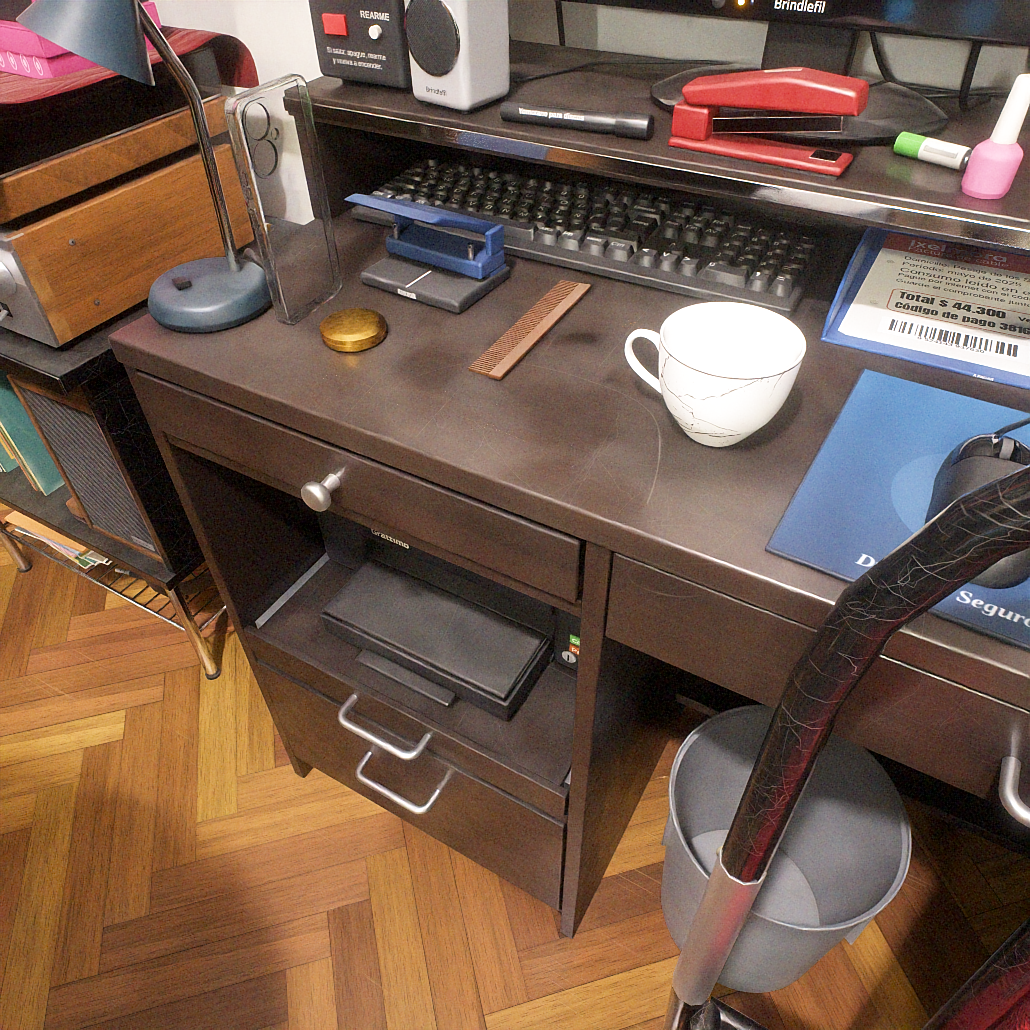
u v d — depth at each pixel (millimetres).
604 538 481
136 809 1102
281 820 1087
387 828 1076
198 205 959
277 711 1000
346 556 931
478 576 815
